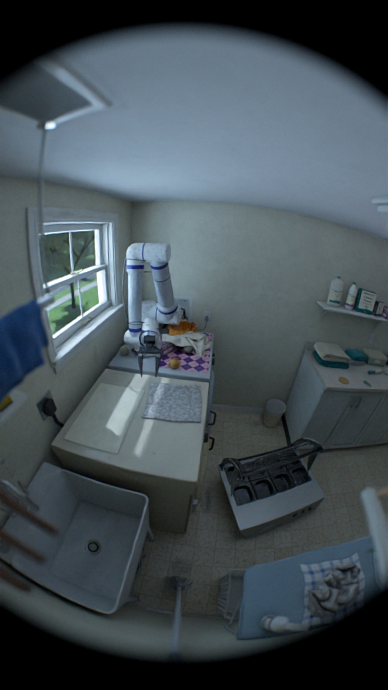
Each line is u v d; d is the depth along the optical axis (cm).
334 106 16.5
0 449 61.7
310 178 60.0
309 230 149.0
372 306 150.4
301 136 31.9
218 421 233.2
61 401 107.3
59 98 18.3
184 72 16.5
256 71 14.1
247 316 193.6
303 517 126.9
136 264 126.5
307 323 185.9
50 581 42.2
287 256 163.2
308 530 115.2
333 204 87.4
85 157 52.2
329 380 150.3
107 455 86.7
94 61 11.4
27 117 20.1
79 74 13.5
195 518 136.5
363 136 21.1
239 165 63.5
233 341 207.0
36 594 26.9
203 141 45.5
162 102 25.9
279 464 128.4
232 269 177.1
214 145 47.8
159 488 85.7
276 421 215.4
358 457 169.5
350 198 66.6
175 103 26.3
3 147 28.2
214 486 163.1
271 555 102.7
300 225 148.9
